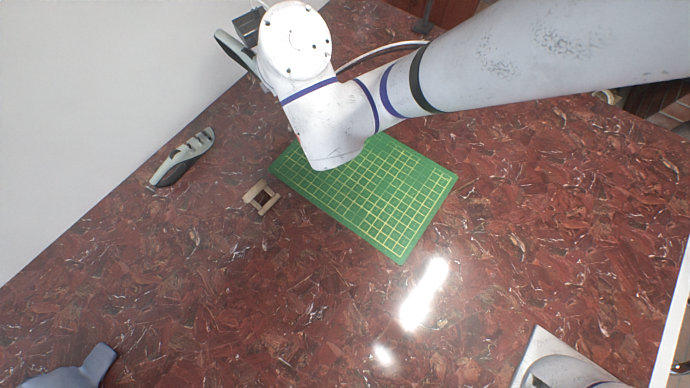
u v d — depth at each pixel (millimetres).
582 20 145
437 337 581
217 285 627
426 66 282
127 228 682
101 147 641
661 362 561
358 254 650
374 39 927
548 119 792
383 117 426
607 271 628
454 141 767
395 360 566
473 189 711
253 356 572
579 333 580
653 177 717
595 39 144
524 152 751
